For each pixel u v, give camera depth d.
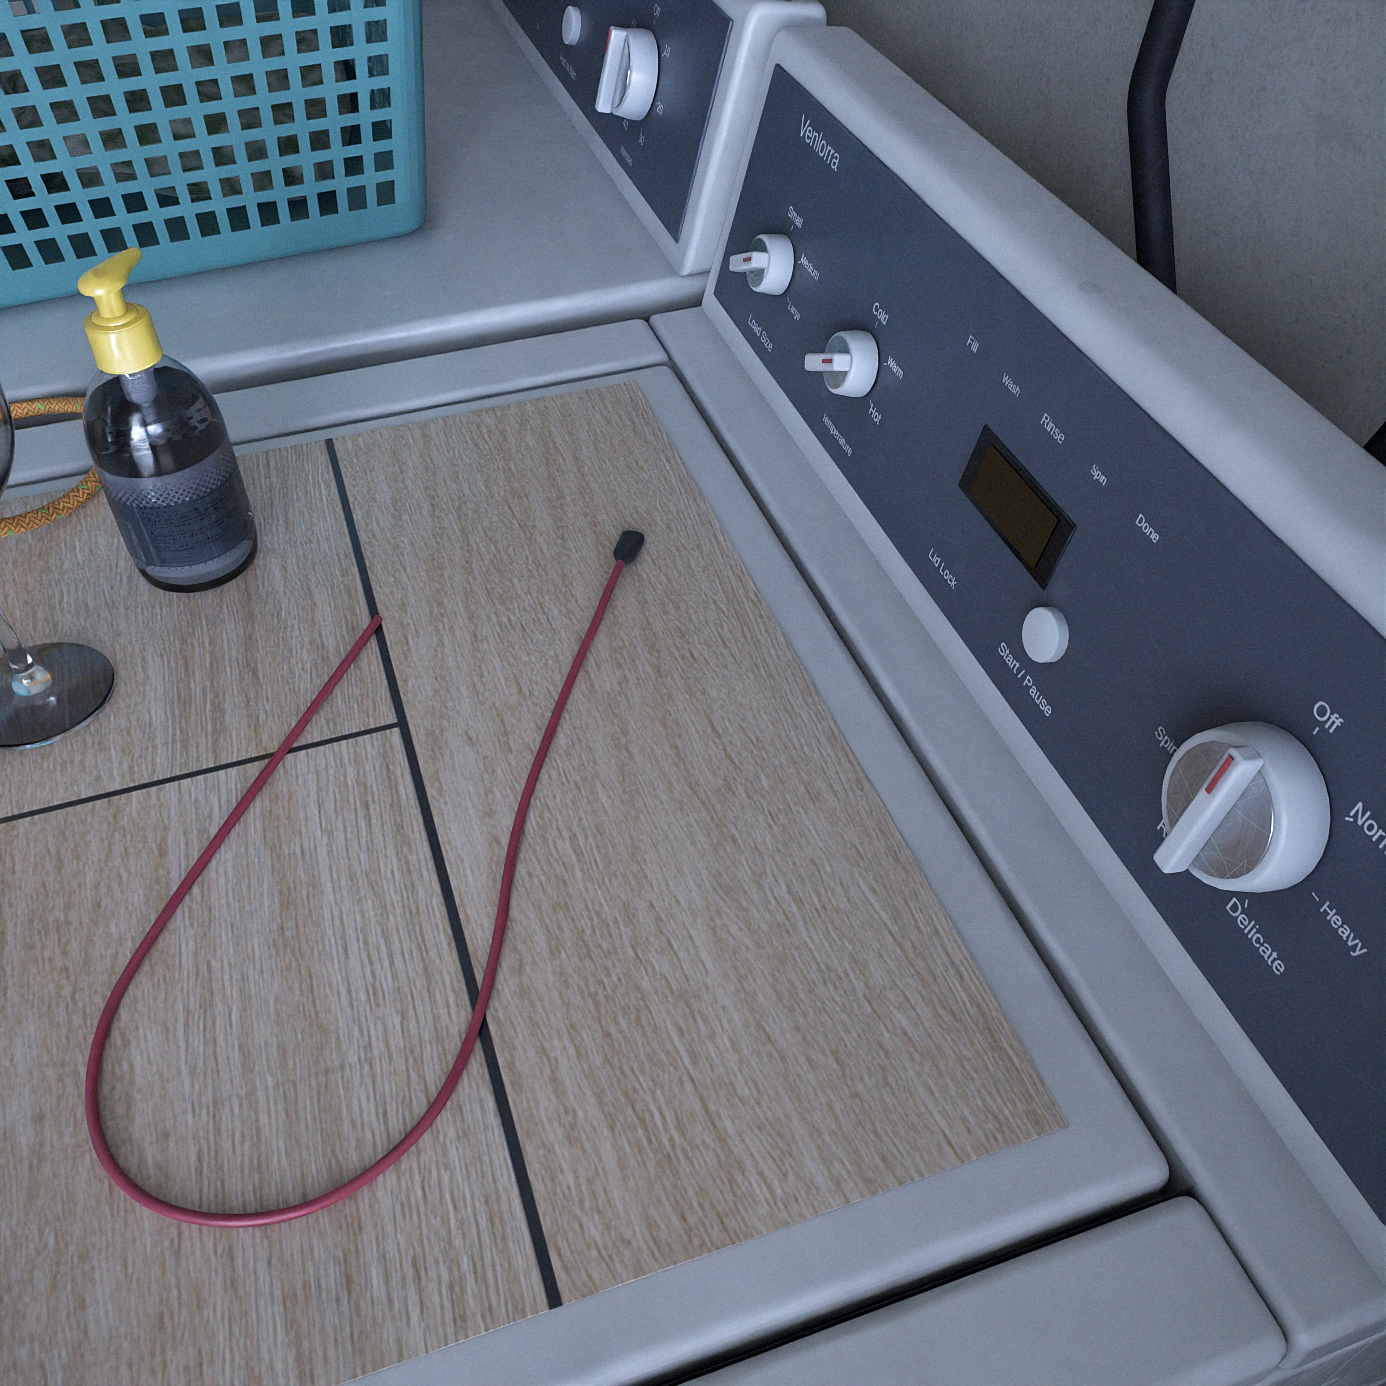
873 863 0.546
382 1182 0.450
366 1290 0.425
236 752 0.591
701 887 0.537
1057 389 0.550
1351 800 0.428
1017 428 0.575
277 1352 0.412
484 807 0.568
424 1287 0.426
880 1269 0.431
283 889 0.537
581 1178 0.451
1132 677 0.517
